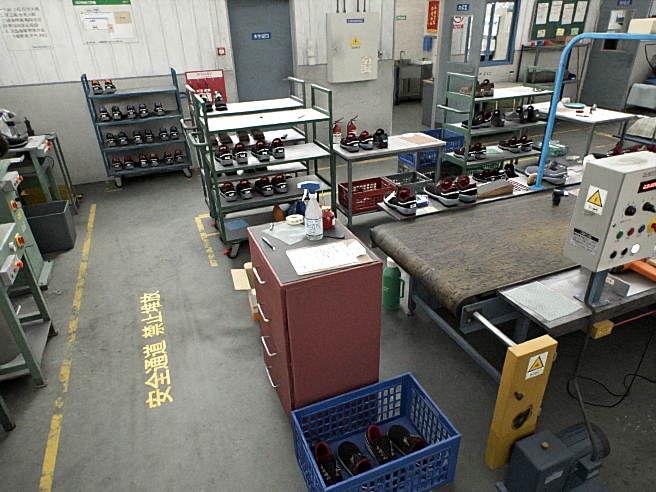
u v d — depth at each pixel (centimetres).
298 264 180.4
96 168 565.4
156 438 218.0
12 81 496.3
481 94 406.9
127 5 504.6
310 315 179.4
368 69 626.3
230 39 559.6
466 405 230.7
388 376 250.7
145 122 564.0
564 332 172.3
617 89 756.4
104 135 552.7
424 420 205.9
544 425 218.2
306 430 208.6
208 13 539.2
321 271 175.4
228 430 221.0
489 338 277.2
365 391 204.6
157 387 248.1
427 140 411.1
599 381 242.8
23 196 452.4
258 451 209.8
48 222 385.4
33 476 201.5
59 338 289.3
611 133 714.1
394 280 294.6
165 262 376.1
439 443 176.1
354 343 195.9
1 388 251.0
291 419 207.0
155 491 193.4
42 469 204.6
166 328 295.5
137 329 295.4
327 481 186.0
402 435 205.5
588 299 181.6
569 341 272.5
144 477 199.5
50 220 385.2
